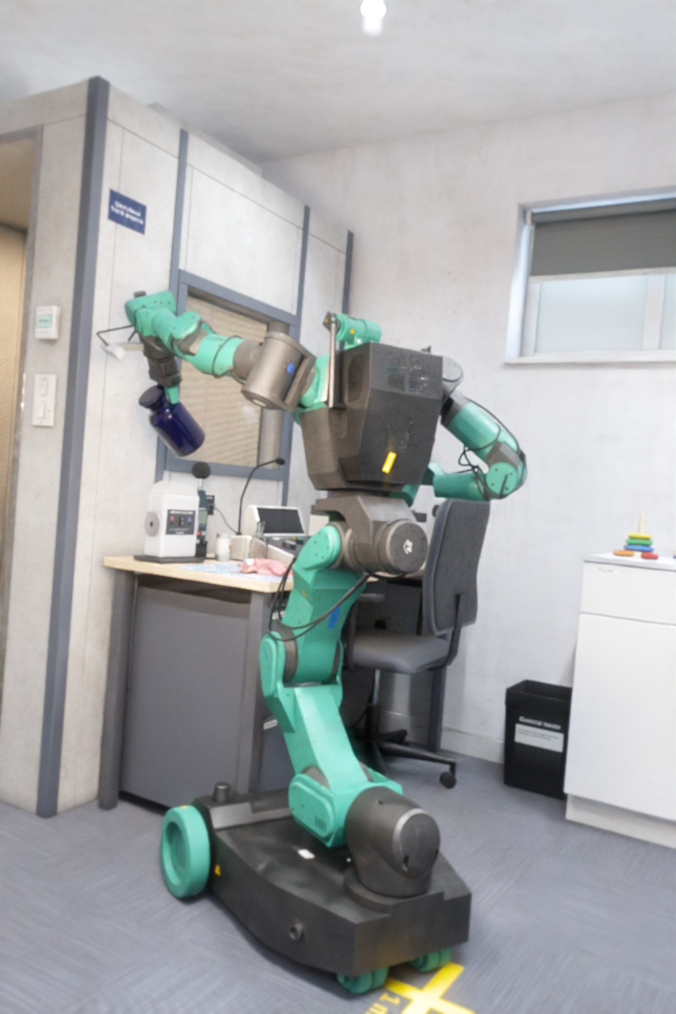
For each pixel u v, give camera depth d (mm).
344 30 2669
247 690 2154
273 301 3041
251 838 1900
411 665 2606
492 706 3180
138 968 1649
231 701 2244
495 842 2403
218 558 2548
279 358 1758
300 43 2768
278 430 3163
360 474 1752
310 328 3263
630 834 2530
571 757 2568
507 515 3165
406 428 1902
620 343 3148
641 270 3017
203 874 1885
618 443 2959
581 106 3046
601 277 3090
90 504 2370
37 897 1891
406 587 3379
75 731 2390
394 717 3378
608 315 3173
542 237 3222
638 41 2599
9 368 3478
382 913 1606
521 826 2538
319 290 3296
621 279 3151
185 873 1886
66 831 2249
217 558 2549
